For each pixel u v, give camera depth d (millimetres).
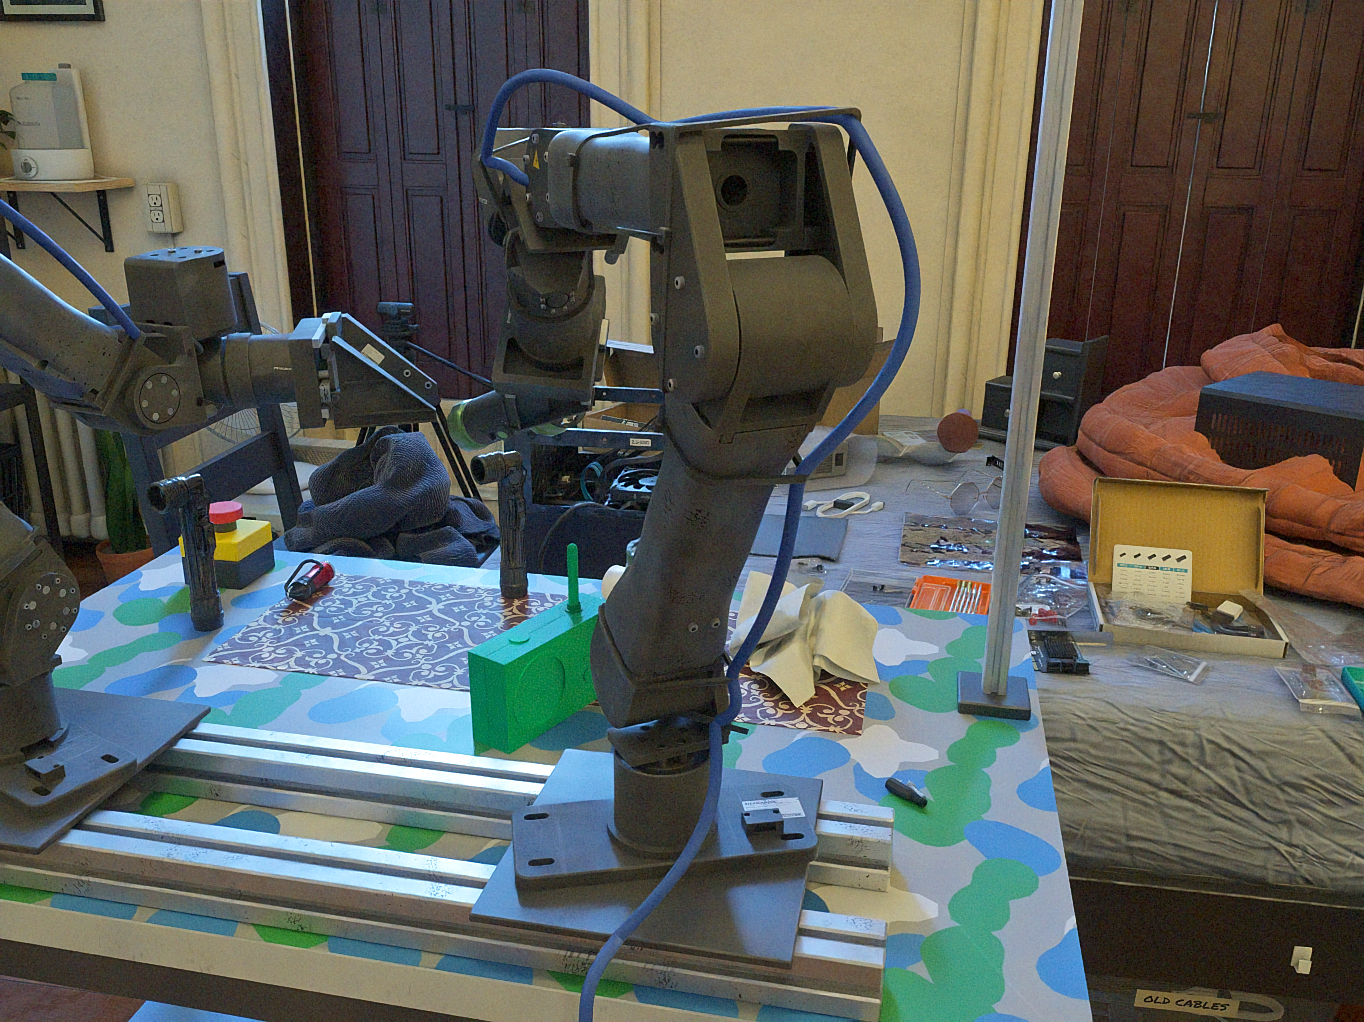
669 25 2657
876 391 558
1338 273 2780
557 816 743
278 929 723
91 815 766
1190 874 1421
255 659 1070
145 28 2856
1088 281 2878
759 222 552
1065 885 771
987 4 2505
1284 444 1784
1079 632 1505
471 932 697
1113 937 1423
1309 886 1401
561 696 959
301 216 3046
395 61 2981
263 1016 746
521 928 664
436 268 3141
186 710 888
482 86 2967
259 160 2904
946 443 2151
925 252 2726
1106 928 1421
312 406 912
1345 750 1334
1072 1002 670
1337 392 1843
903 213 536
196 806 848
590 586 1241
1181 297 2854
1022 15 2523
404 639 1113
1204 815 1388
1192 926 1401
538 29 2898
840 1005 653
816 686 1031
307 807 838
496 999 688
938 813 848
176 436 1857
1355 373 2169
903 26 2578
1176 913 1399
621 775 701
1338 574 1591
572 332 821
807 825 737
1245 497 1636
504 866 710
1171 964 1422
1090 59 2720
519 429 938
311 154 3079
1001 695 995
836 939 668
